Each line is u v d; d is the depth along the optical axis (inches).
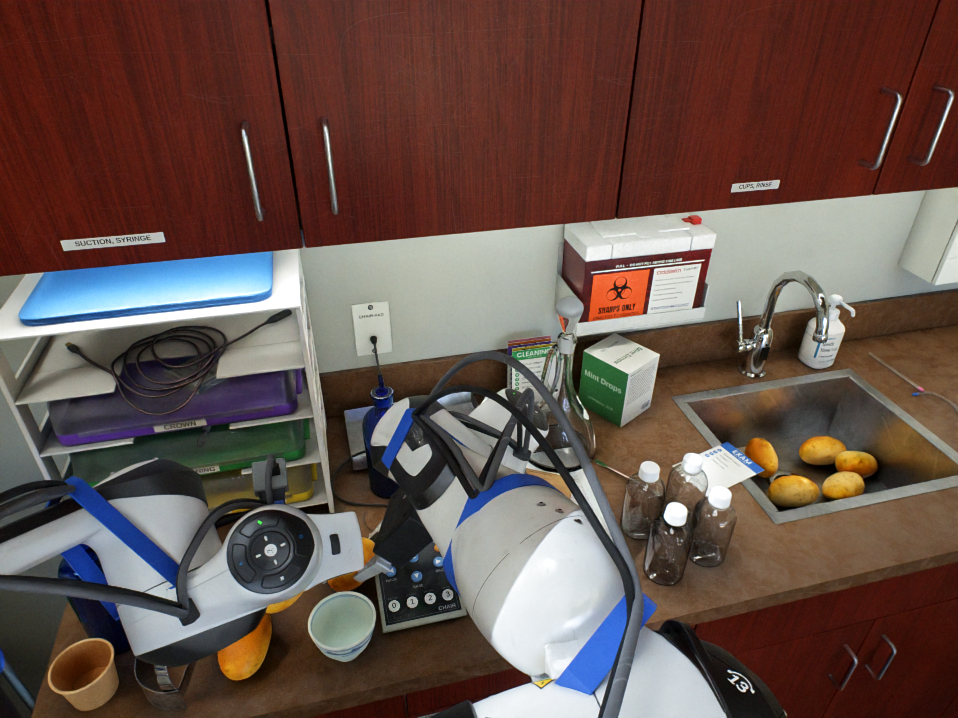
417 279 48.21
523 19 28.30
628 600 14.86
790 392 56.59
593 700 13.73
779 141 34.64
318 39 26.77
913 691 55.34
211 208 29.28
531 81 29.79
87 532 21.06
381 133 29.37
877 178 37.69
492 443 29.32
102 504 21.44
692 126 32.94
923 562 41.11
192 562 22.39
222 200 29.22
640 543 41.69
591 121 31.50
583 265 50.99
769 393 56.00
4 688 60.04
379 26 27.07
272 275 37.62
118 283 35.64
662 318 49.77
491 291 50.32
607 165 32.93
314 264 45.62
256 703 32.98
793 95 33.41
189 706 32.83
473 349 52.80
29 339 43.48
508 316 51.94
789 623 43.51
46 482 18.70
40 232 28.06
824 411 59.11
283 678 34.08
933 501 44.92
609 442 49.81
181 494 23.19
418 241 46.62
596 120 31.53
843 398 58.20
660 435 50.53
